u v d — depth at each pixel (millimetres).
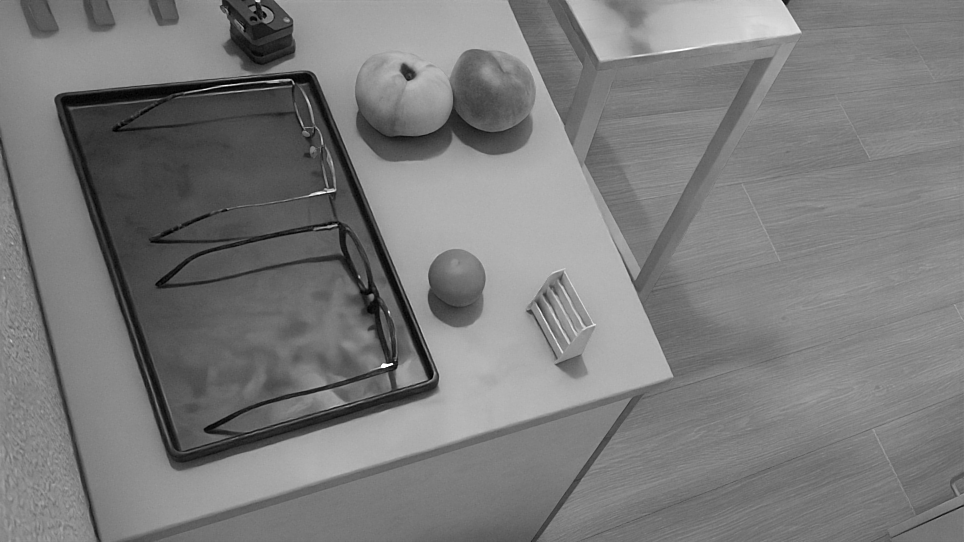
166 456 630
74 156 676
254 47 774
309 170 762
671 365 1820
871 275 2158
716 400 1828
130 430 627
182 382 651
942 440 2029
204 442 640
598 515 1622
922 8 2725
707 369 1852
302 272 722
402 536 978
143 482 617
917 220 2309
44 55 715
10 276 581
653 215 1965
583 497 1625
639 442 1717
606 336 816
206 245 700
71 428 625
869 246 2197
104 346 643
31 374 557
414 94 764
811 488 1832
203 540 694
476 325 768
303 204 747
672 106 2127
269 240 722
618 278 848
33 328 602
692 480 1729
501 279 797
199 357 663
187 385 651
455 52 883
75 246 664
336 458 675
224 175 729
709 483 1741
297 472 660
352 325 720
